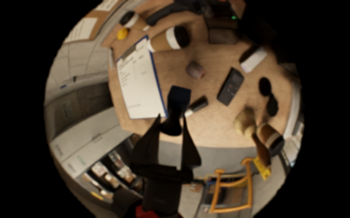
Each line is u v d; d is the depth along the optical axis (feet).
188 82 0.684
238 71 0.466
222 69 0.523
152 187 0.236
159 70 0.748
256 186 1.782
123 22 0.313
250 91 0.469
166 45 0.487
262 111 0.451
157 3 0.308
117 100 1.258
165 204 0.175
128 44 0.761
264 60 0.281
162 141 5.599
